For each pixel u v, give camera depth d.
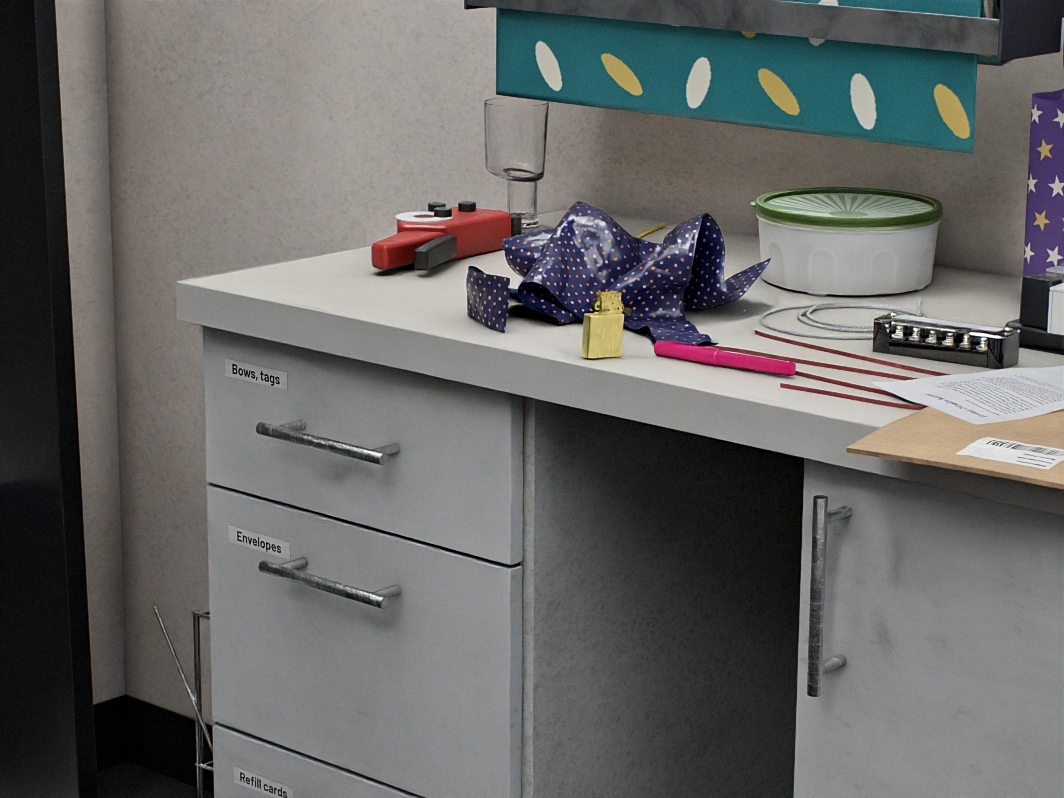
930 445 2.030
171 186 3.536
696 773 2.694
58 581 3.109
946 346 2.311
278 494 2.635
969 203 2.711
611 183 3.025
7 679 3.212
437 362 2.409
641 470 2.543
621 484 2.524
